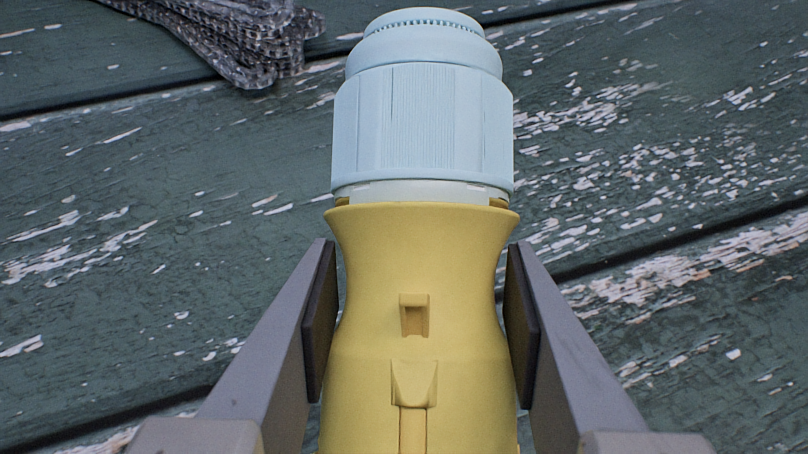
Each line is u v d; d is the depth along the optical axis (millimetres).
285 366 97
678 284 324
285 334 102
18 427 263
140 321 298
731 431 274
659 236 344
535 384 111
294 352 103
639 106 417
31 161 363
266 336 101
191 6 415
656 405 280
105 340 291
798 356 299
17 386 275
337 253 329
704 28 481
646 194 365
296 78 422
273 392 89
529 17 482
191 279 315
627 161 382
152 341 292
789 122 412
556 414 93
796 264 335
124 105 398
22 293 306
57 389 275
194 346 291
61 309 301
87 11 464
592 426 81
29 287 308
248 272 319
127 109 396
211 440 74
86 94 404
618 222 350
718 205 361
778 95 430
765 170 381
